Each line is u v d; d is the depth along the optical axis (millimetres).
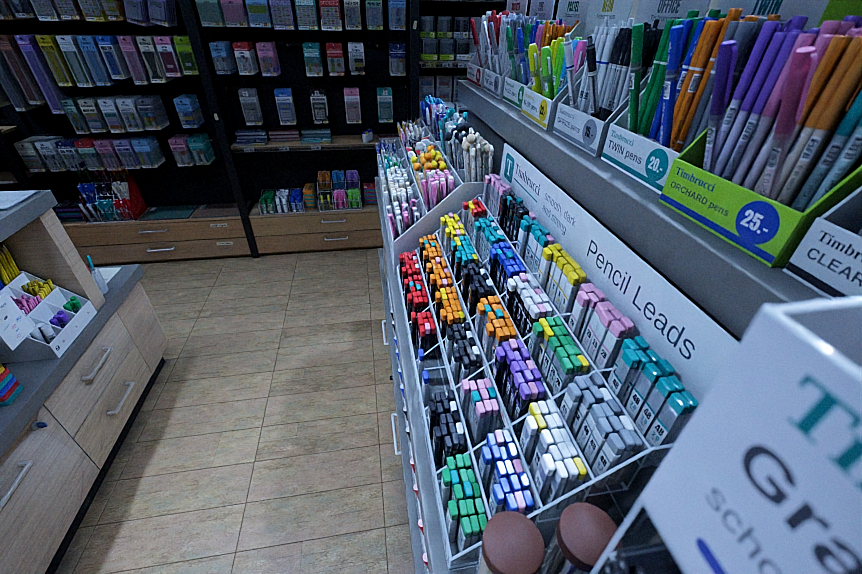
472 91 993
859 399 90
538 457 423
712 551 136
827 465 98
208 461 1610
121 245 2697
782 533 111
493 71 945
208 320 2329
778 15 368
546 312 519
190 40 2114
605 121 520
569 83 575
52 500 1237
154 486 1523
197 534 1388
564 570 308
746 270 309
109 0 1991
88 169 2436
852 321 118
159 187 2743
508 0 1013
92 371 1420
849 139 278
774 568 114
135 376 1708
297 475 1569
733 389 122
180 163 2485
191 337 2208
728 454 126
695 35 407
